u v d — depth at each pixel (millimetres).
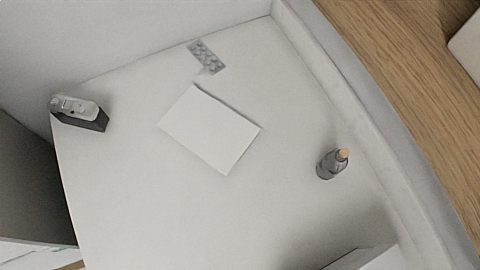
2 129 492
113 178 503
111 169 510
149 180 504
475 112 136
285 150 529
